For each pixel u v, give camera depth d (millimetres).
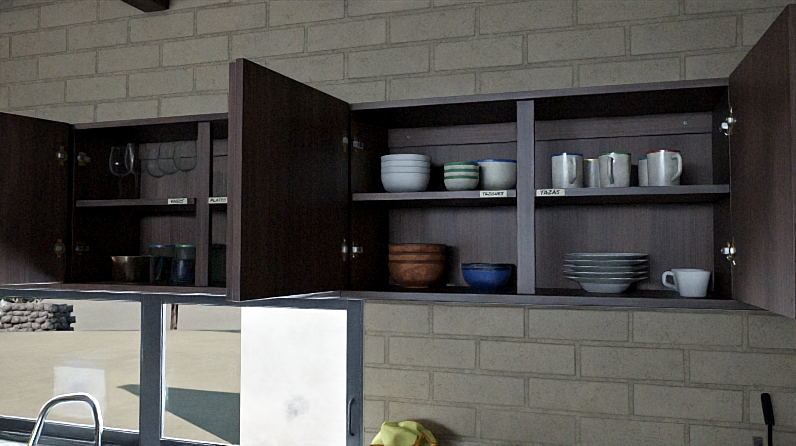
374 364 2213
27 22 2751
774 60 1190
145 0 2429
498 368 2079
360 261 1955
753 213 1351
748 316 1864
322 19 2319
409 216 2175
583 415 1996
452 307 2132
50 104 2697
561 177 1767
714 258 1869
